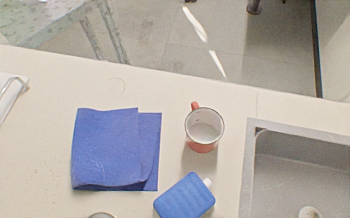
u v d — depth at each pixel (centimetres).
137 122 60.7
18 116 62.8
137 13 206.6
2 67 70.5
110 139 58.6
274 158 71.7
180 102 64.3
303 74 175.1
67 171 56.0
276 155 71.3
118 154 56.8
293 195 66.7
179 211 48.9
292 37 192.1
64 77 68.5
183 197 50.2
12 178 55.3
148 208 52.1
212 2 212.2
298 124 61.0
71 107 63.9
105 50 187.5
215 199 50.3
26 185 54.5
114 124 60.5
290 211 64.8
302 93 167.6
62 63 70.9
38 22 82.9
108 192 53.7
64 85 67.2
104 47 189.0
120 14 206.3
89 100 64.9
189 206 49.4
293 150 66.5
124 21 202.2
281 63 180.0
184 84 67.0
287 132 59.9
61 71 69.5
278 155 71.0
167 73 68.8
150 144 58.2
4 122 62.0
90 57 184.4
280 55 183.5
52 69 69.9
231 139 59.3
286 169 70.1
